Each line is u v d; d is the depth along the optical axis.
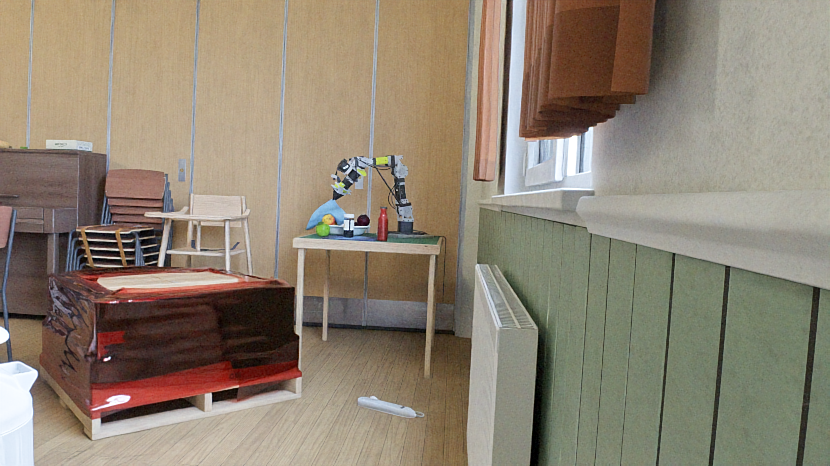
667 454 0.465
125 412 2.453
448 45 4.114
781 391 0.308
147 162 4.271
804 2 0.311
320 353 3.562
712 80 0.429
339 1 4.140
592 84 0.492
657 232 0.484
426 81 4.134
